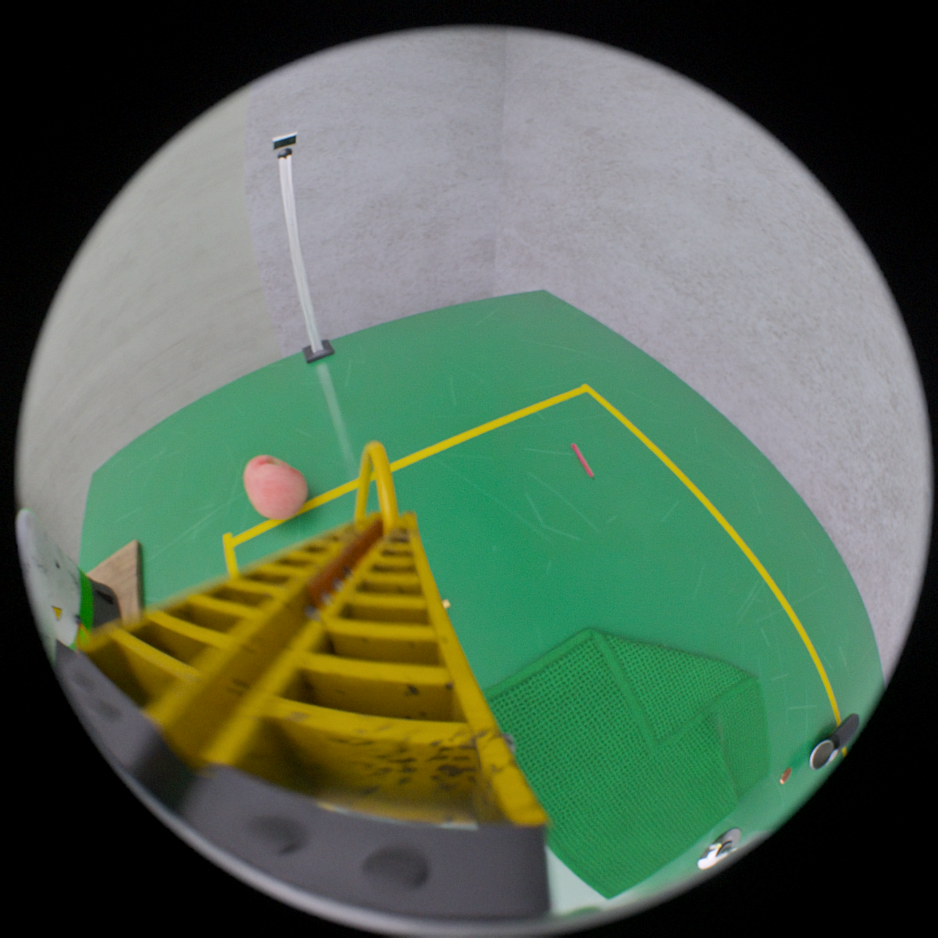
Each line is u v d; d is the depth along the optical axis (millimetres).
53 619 103
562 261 913
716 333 619
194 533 383
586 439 505
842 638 268
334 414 526
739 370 608
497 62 410
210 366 923
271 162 493
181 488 428
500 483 451
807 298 356
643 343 826
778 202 264
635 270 723
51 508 547
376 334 684
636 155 481
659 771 228
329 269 880
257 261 720
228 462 462
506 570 378
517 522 416
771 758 192
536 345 665
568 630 336
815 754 149
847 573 341
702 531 410
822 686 231
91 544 336
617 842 176
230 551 372
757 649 300
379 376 588
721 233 458
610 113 417
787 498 448
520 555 390
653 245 633
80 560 308
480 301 794
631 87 280
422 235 954
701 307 619
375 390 563
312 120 436
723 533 407
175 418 534
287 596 59
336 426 509
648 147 435
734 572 370
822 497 494
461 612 348
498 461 473
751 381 590
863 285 176
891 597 250
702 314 627
